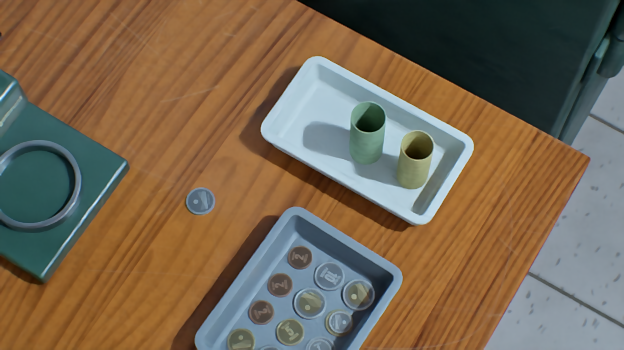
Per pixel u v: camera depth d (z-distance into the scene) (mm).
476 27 1025
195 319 844
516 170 890
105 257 865
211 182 889
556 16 937
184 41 941
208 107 916
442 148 892
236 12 952
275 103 917
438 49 1101
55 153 877
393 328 839
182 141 904
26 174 870
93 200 861
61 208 858
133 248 868
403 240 867
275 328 836
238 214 878
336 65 896
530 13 956
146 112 915
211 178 891
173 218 877
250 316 839
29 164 874
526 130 904
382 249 865
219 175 892
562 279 1683
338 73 894
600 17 903
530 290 1677
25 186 866
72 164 862
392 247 865
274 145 892
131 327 842
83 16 953
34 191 864
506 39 1013
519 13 965
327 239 847
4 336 840
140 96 921
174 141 904
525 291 1677
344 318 835
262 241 869
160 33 945
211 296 851
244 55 935
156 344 836
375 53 934
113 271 860
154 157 899
